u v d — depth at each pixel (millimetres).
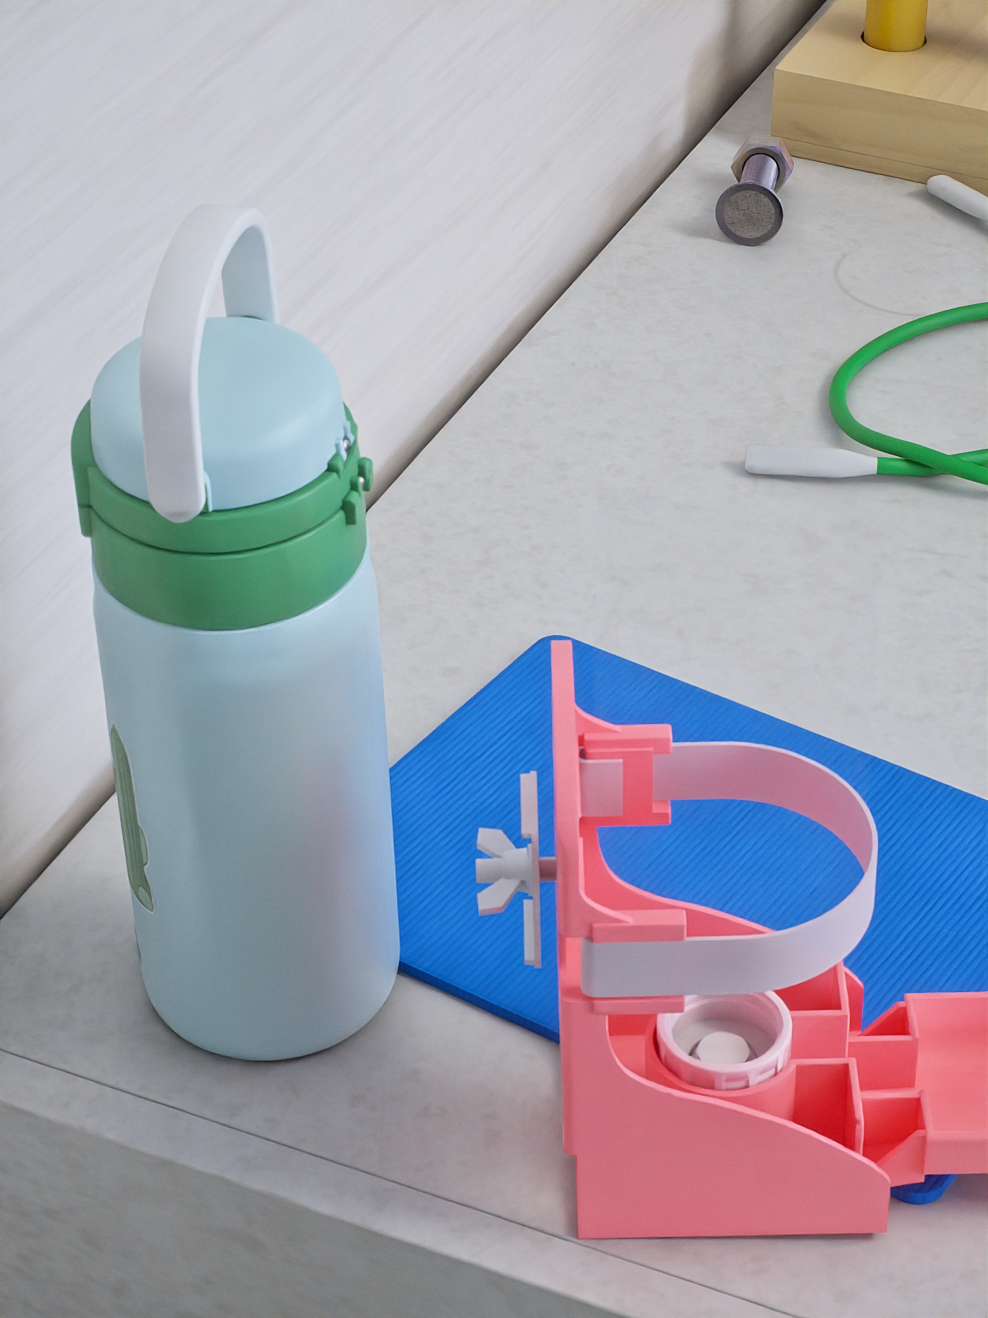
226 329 786
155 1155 847
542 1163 846
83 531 789
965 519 1106
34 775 944
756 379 1182
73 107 865
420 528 1097
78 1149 859
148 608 782
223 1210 847
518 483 1121
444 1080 871
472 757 984
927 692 1022
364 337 1091
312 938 848
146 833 834
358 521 791
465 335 1178
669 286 1240
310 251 1032
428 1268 824
